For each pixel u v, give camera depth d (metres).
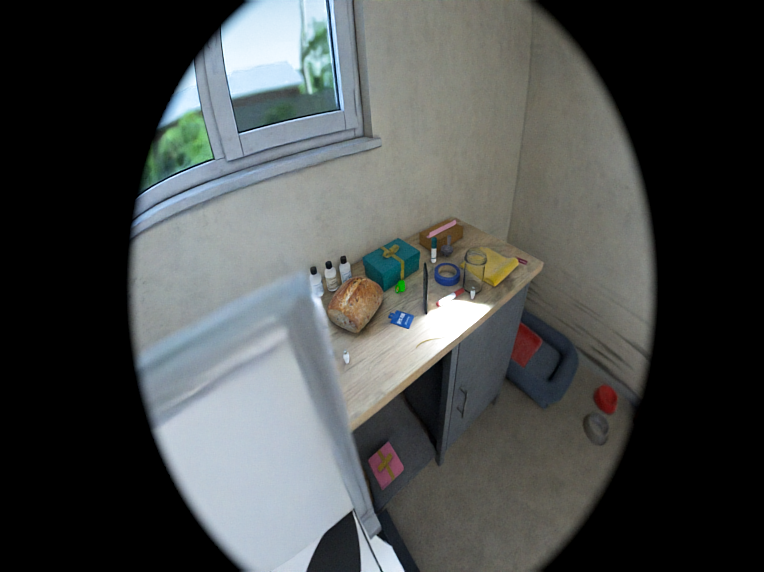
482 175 1.526
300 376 0.336
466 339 0.928
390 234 1.252
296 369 0.328
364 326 0.846
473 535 1.092
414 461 1.269
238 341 0.224
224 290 0.866
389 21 0.855
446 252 1.118
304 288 0.275
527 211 1.794
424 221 1.365
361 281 0.883
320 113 0.926
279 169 0.812
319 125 0.910
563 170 1.473
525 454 1.335
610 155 1.193
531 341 1.831
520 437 1.409
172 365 0.194
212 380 0.219
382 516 0.581
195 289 0.799
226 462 0.308
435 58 1.030
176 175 0.703
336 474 0.485
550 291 1.816
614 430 1.315
